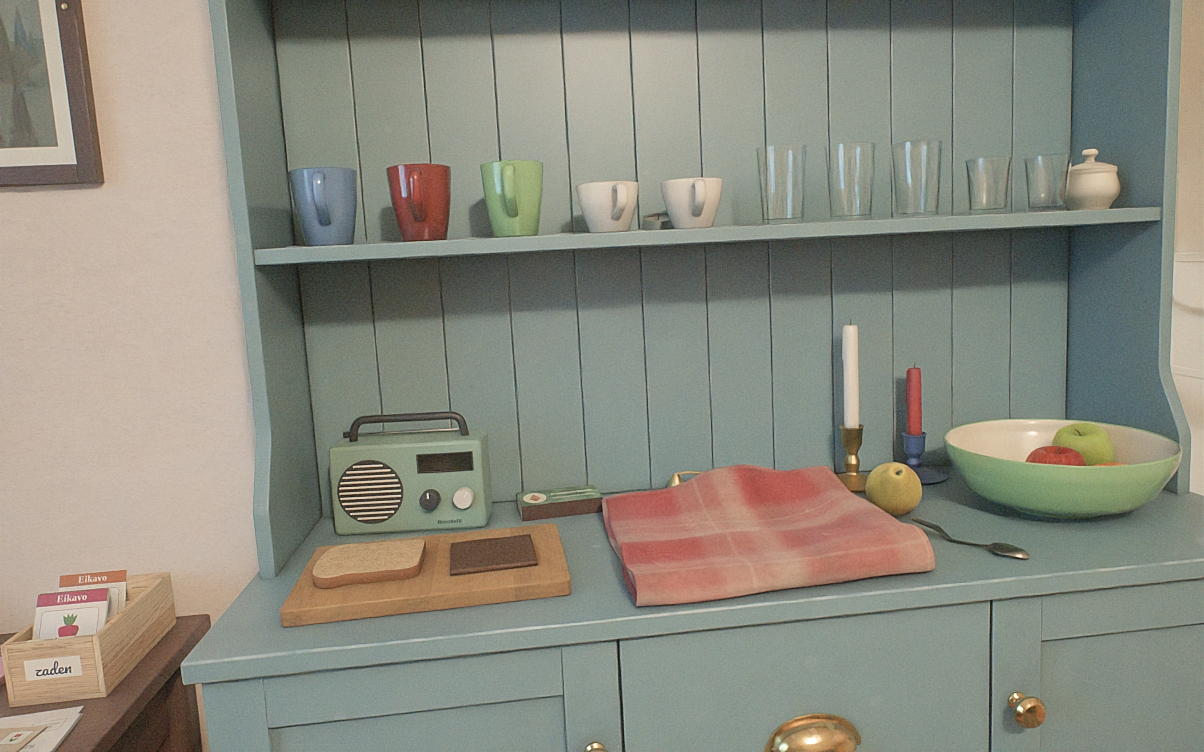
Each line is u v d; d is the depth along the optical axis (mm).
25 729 888
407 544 951
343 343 1146
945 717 869
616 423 1208
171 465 1158
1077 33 1212
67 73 1060
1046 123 1231
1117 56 1136
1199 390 2148
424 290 1150
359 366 1152
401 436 1118
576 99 1143
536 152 1146
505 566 890
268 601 883
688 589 816
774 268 1208
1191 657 906
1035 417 1289
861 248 1220
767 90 1174
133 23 1082
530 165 1009
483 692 803
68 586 1039
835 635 841
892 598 831
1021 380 1278
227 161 927
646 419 1213
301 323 1133
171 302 1131
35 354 1118
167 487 1161
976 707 872
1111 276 1177
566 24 1129
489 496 1125
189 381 1147
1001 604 860
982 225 1050
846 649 845
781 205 1197
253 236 951
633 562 865
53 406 1129
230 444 1164
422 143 1125
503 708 816
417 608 833
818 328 1227
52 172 1073
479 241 975
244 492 1175
